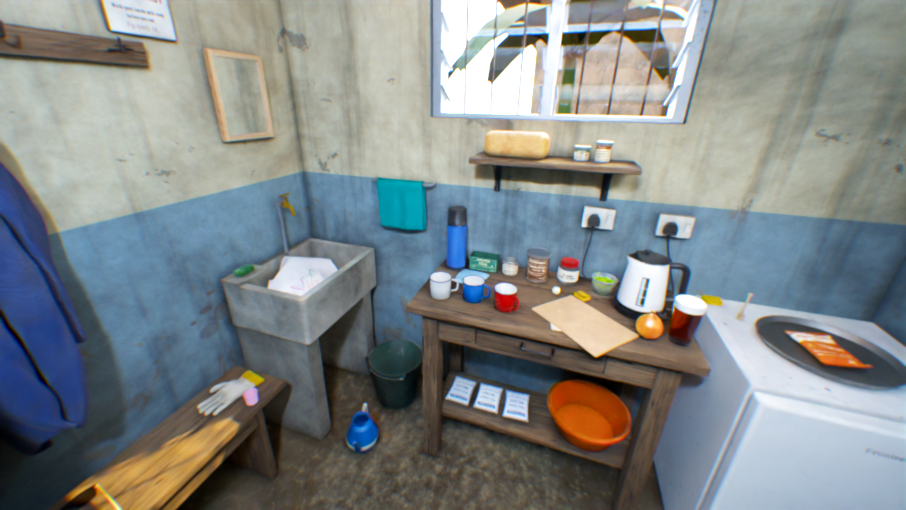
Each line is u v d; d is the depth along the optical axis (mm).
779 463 947
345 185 1854
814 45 1090
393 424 1812
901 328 1172
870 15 1029
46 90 946
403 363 2073
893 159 1120
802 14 1075
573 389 1663
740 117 1211
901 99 1068
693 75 1235
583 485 1535
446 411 1627
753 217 1300
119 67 1089
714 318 1257
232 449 1305
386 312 2073
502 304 1278
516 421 1581
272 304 1452
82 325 1089
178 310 1367
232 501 1456
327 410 1733
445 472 1581
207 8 1316
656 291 1222
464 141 1561
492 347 1319
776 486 973
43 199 969
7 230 811
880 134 1110
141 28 1116
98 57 1020
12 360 818
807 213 1241
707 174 1301
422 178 1692
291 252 1855
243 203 1579
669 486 1396
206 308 1477
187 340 1418
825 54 1089
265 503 1450
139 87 1146
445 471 1585
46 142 960
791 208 1252
